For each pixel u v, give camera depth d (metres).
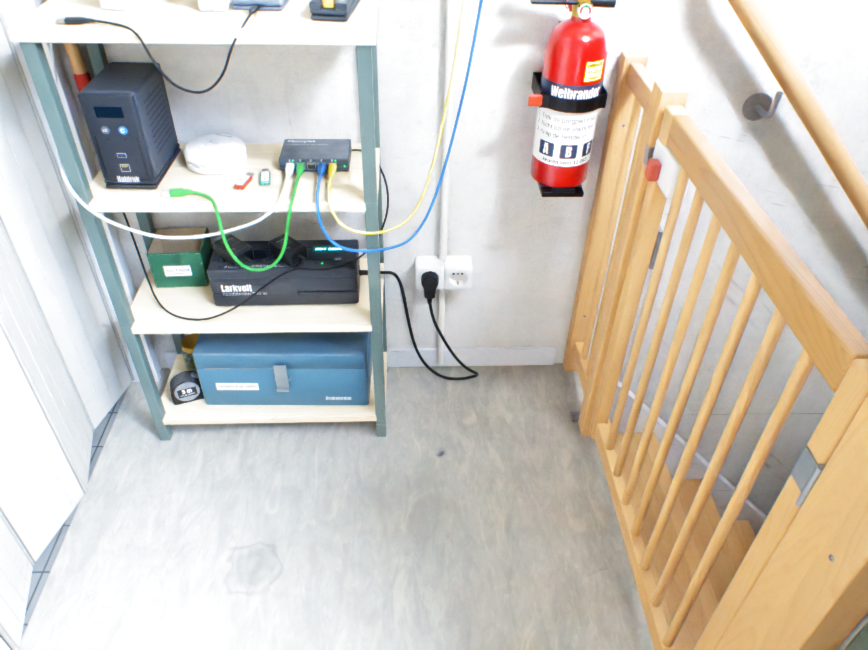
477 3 1.197
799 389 0.737
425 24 1.216
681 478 1.051
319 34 0.988
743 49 1.267
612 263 1.379
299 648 1.187
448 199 1.424
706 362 1.777
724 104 1.334
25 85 1.197
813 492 0.674
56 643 1.185
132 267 1.516
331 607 1.245
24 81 1.193
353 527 1.374
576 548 1.348
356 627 1.218
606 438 1.449
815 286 0.707
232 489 1.437
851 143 1.398
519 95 1.305
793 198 1.475
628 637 1.215
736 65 1.286
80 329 1.436
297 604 1.248
